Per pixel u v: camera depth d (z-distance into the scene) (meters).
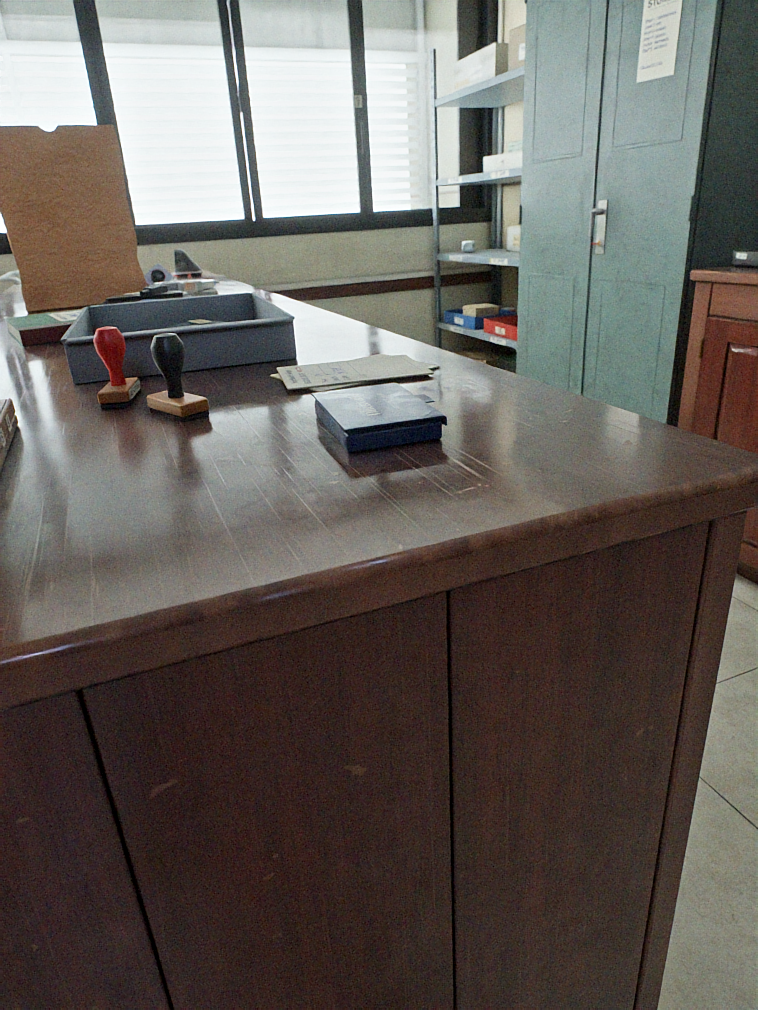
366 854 0.404
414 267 3.651
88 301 1.485
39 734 0.296
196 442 0.512
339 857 0.396
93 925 0.344
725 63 1.806
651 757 0.482
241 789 0.350
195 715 0.323
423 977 0.471
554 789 0.452
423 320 3.780
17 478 0.458
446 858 0.434
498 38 3.386
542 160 2.502
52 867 0.322
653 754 0.482
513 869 0.466
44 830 0.314
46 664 0.273
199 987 0.389
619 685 0.439
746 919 1.073
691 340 1.965
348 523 0.362
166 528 0.369
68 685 0.280
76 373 0.725
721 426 1.912
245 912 0.382
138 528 0.371
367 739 0.371
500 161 2.927
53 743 0.300
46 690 0.277
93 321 1.006
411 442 0.479
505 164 2.896
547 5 2.318
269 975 0.409
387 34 4.230
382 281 3.599
